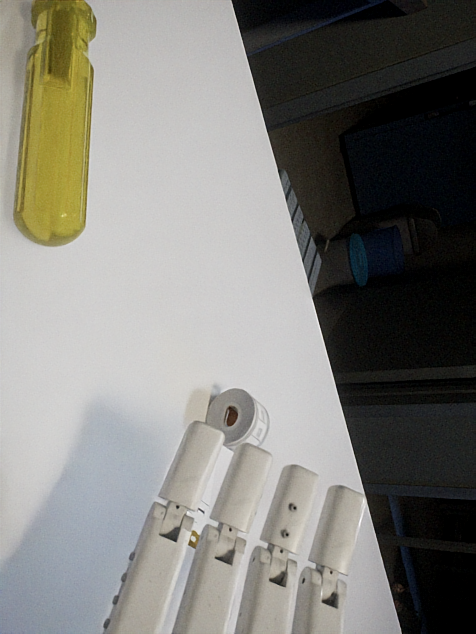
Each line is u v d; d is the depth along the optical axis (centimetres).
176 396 26.7
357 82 124.0
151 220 26.4
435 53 114.9
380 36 118.2
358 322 218.2
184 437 17.7
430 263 306.5
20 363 18.5
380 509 348.9
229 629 28.7
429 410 154.8
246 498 17.3
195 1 33.2
